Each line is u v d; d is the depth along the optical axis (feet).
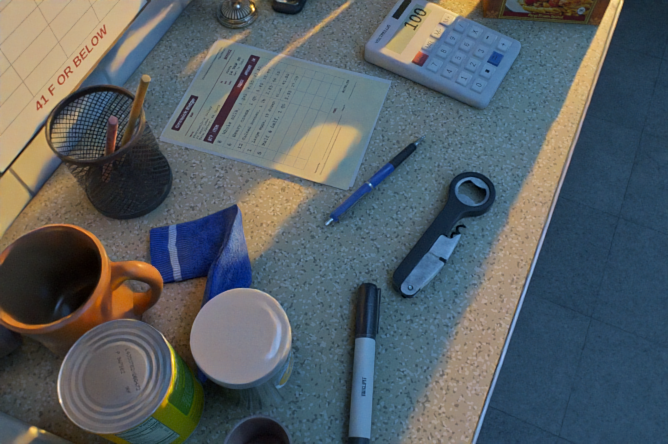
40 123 1.666
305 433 1.572
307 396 1.616
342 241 1.832
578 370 4.641
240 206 1.897
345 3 2.313
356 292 1.754
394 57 2.100
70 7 1.613
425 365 1.649
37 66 1.582
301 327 1.707
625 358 4.678
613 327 4.797
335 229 1.852
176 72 2.165
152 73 2.165
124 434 1.294
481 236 1.831
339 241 1.833
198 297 1.756
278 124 2.040
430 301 1.736
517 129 2.017
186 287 1.771
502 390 4.581
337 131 2.022
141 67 2.179
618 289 4.947
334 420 1.586
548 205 1.878
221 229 1.816
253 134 2.023
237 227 1.695
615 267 5.039
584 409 4.504
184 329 1.711
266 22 2.273
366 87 2.109
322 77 2.134
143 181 1.937
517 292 1.744
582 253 5.106
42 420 1.600
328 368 1.651
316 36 2.235
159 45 2.229
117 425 1.269
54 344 1.502
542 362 4.676
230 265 1.658
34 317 1.587
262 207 1.894
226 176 1.951
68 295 1.727
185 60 2.191
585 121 5.756
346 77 2.132
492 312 1.717
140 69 2.175
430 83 2.080
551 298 4.921
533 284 4.982
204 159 1.984
